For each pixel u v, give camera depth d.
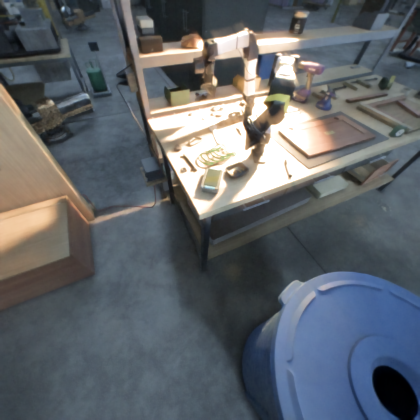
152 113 1.356
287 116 1.397
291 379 0.549
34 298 1.450
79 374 1.197
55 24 4.565
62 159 2.410
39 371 1.201
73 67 2.661
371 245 1.787
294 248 1.750
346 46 5.841
